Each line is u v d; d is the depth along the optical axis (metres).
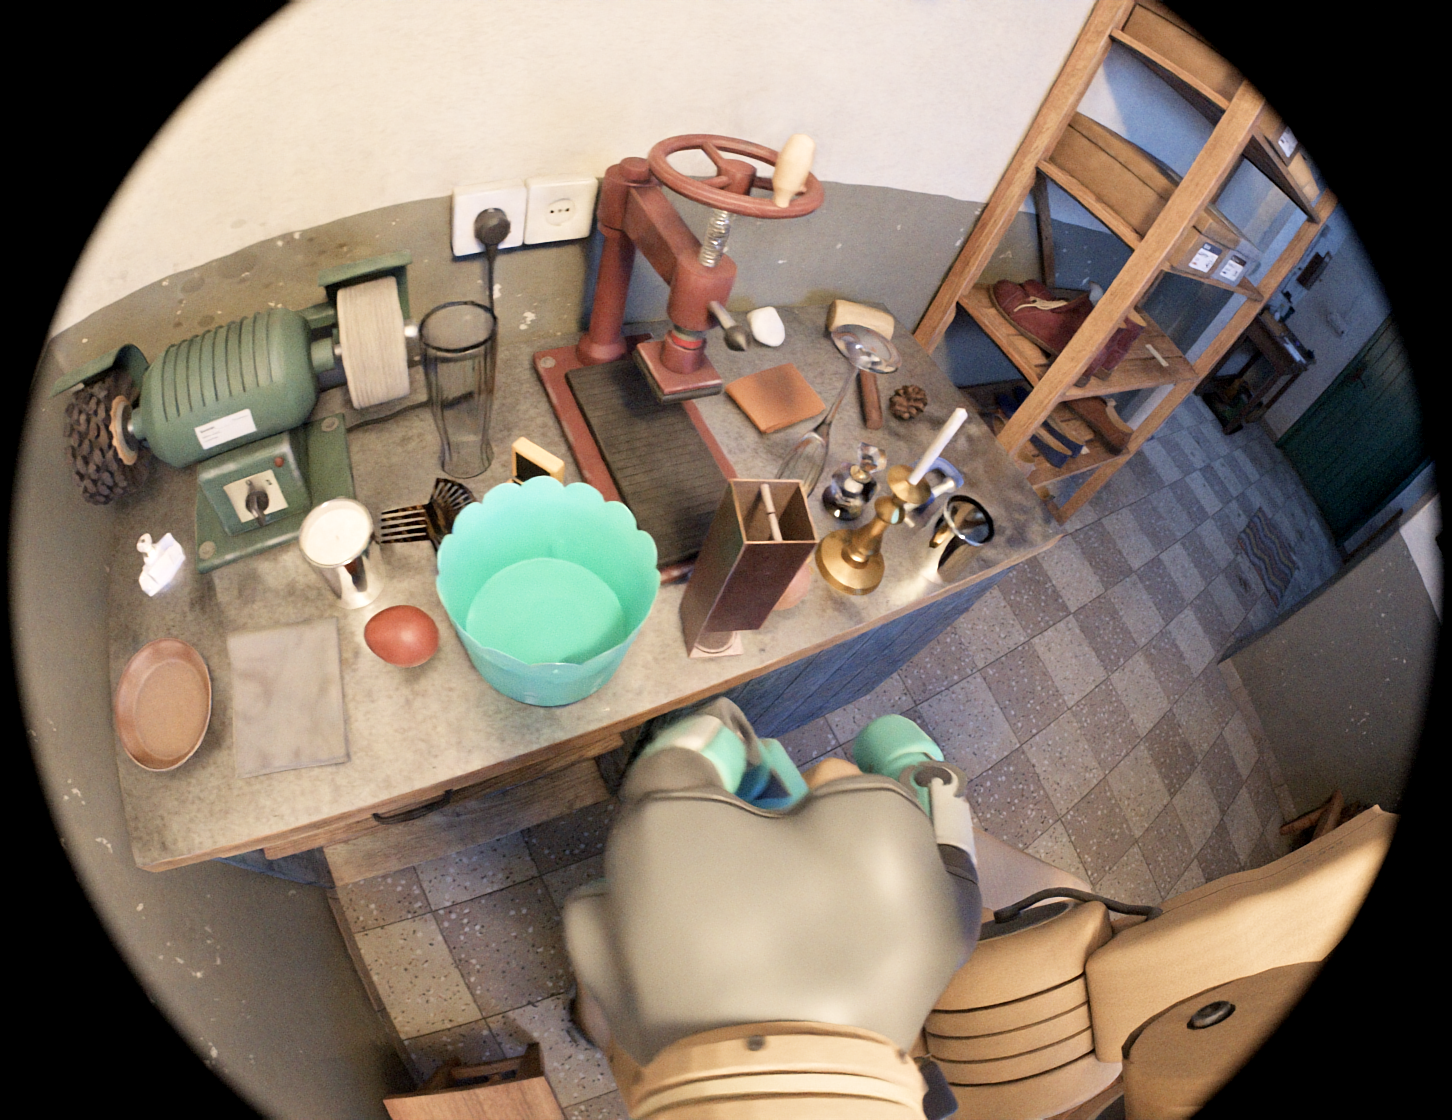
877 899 0.117
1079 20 0.603
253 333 0.440
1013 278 1.235
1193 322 1.783
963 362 1.476
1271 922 0.172
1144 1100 0.060
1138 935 0.226
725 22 0.526
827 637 0.717
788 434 0.863
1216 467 2.904
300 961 0.699
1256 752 1.891
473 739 0.563
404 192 0.557
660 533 0.689
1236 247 0.753
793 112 0.684
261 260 0.514
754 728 1.132
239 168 0.402
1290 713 1.738
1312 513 3.279
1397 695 1.246
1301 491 3.378
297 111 0.392
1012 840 1.488
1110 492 2.374
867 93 0.686
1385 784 1.278
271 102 0.364
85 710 0.387
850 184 0.840
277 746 0.491
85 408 0.356
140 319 0.452
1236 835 1.662
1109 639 1.942
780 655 0.691
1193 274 0.820
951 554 0.748
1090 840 1.535
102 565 0.498
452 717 0.568
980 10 0.575
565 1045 1.014
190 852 0.408
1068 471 1.511
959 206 0.966
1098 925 0.252
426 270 0.668
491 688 0.593
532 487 0.586
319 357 0.510
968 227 1.028
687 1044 0.099
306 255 0.549
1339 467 3.140
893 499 0.663
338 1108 0.499
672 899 0.115
